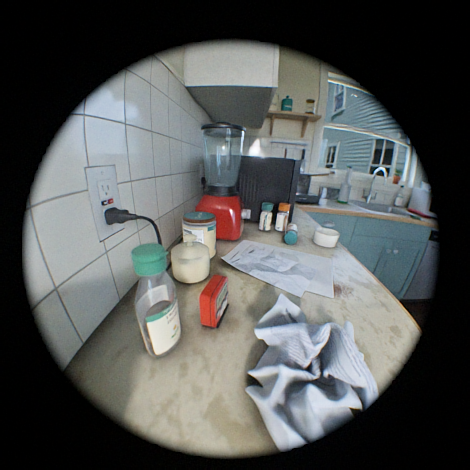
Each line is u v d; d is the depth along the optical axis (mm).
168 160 519
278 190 784
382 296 390
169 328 240
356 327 309
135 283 401
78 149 217
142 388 205
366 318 328
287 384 211
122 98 282
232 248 593
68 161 204
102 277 295
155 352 239
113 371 220
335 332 212
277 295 388
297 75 1402
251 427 174
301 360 224
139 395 197
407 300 1685
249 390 195
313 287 417
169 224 572
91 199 256
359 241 1399
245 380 226
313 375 205
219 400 201
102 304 296
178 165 601
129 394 196
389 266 1465
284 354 249
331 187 1793
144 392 201
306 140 1632
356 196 1802
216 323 301
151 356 248
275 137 1649
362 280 450
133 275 392
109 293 315
